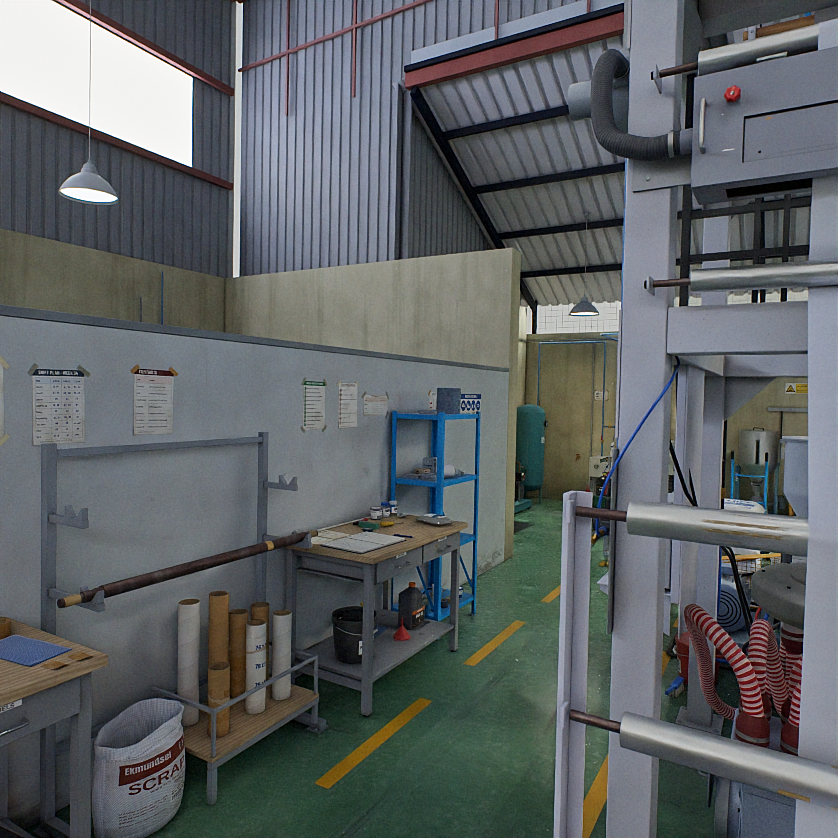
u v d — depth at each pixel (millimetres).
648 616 1741
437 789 2784
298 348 3758
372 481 4487
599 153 7705
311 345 3857
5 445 2365
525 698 3643
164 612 3003
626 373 1761
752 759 1002
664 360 1711
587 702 3611
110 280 7262
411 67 7263
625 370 1762
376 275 7455
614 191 8200
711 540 1027
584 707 1204
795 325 1556
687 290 2356
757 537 987
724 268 1544
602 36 6233
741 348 1617
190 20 8236
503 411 6527
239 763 2947
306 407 3840
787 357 3139
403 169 7547
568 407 10671
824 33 1423
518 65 6848
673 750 1055
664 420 1724
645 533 1081
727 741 1036
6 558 2381
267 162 8649
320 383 3949
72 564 2604
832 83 1368
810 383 1213
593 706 3566
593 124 1737
